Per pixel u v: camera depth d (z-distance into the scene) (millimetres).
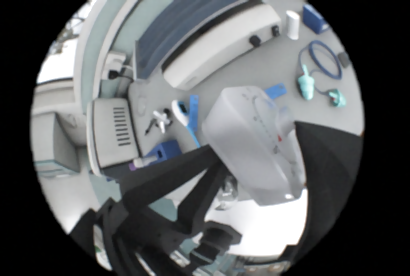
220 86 190
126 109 433
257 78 147
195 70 163
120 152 342
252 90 66
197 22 84
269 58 126
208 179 58
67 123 339
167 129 291
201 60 148
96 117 299
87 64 207
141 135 401
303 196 130
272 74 130
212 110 51
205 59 145
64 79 185
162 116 266
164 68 175
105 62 256
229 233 254
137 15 167
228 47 126
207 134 56
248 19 81
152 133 343
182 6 87
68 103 255
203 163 52
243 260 823
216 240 224
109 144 316
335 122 59
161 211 725
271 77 132
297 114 114
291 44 90
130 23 185
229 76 177
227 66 176
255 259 674
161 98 298
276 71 125
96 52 198
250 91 62
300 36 67
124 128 394
